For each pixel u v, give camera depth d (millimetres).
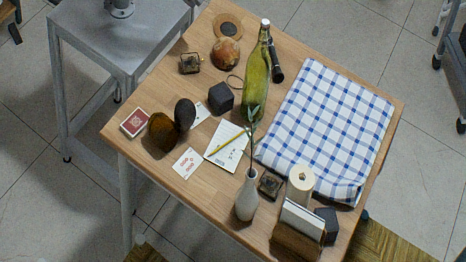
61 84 2394
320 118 1907
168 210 2541
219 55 2016
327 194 1693
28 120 2788
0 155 2638
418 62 3281
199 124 1869
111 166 2664
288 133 1853
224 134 1843
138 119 1843
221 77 2009
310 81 2006
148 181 2630
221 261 2400
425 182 2734
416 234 2541
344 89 1993
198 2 1935
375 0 3615
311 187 1585
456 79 3215
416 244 2506
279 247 1601
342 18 3475
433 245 2506
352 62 3239
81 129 2785
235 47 2033
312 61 2063
